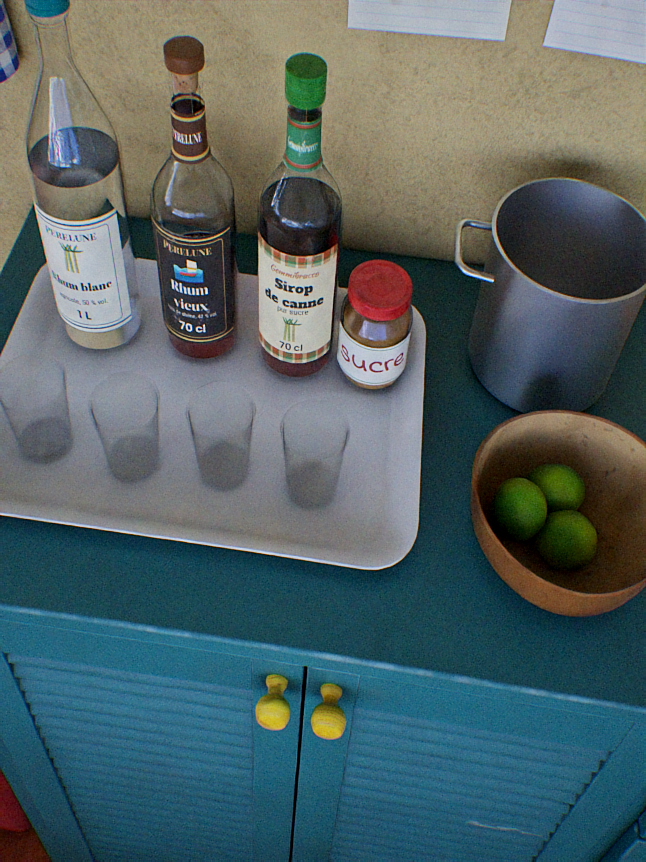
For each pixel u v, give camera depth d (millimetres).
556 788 807
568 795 823
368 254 952
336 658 671
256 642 674
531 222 838
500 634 689
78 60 849
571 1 747
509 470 760
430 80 815
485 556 731
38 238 938
